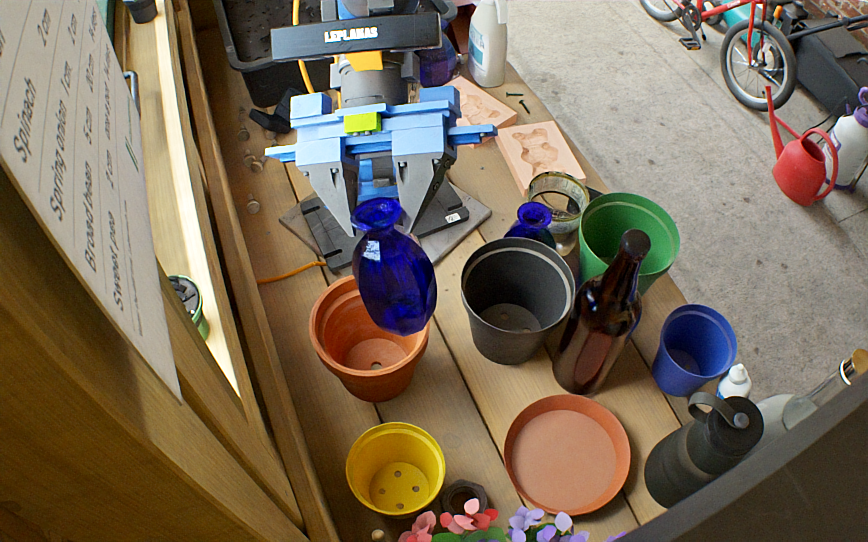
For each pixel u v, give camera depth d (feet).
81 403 0.490
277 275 2.821
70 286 0.505
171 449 0.672
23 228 0.421
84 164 0.500
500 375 2.554
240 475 1.056
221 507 0.822
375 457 2.244
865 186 7.063
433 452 2.118
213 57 3.771
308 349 2.615
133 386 0.611
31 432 0.493
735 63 8.399
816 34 7.327
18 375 0.425
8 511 0.604
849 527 0.275
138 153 0.789
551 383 2.533
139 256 0.634
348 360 2.563
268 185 3.125
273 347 2.436
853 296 6.067
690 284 6.152
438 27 1.402
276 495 1.446
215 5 3.485
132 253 0.605
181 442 0.732
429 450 2.145
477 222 2.948
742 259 6.337
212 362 1.255
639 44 8.499
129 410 0.568
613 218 2.700
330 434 2.407
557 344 2.633
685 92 7.902
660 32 8.728
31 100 0.381
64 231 0.403
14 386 0.433
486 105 3.363
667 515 0.330
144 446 0.593
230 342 1.691
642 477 2.299
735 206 6.761
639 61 8.251
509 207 3.045
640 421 2.432
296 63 3.255
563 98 7.714
